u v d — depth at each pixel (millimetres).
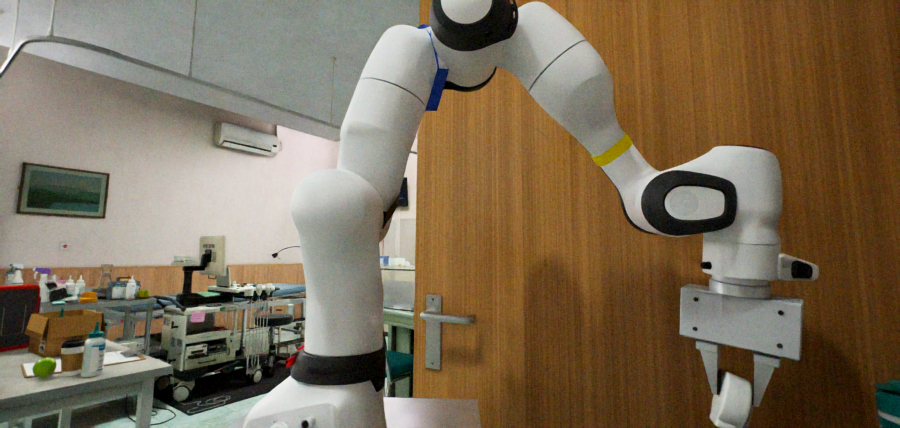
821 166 674
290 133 6472
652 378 765
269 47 3562
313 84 4337
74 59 3813
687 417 731
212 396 3284
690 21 795
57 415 2893
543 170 915
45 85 4149
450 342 988
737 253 528
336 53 3660
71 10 3037
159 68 2567
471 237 989
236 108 5078
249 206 5843
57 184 4172
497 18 537
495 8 532
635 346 785
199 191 5301
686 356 741
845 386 632
